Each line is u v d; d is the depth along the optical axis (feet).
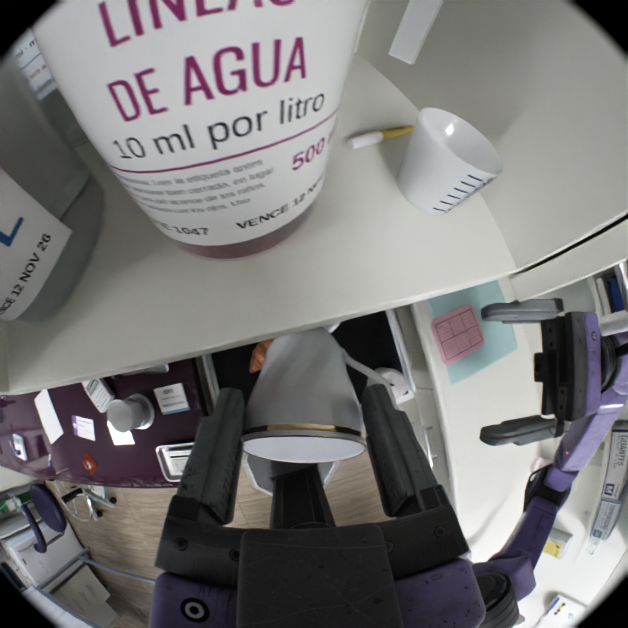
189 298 0.260
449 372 1.840
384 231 0.310
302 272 0.283
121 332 0.239
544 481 0.728
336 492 3.974
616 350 0.316
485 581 0.352
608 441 0.721
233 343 0.264
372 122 0.373
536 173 0.231
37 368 0.201
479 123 0.289
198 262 0.271
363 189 0.324
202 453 0.274
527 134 0.210
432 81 0.329
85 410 1.274
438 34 0.221
